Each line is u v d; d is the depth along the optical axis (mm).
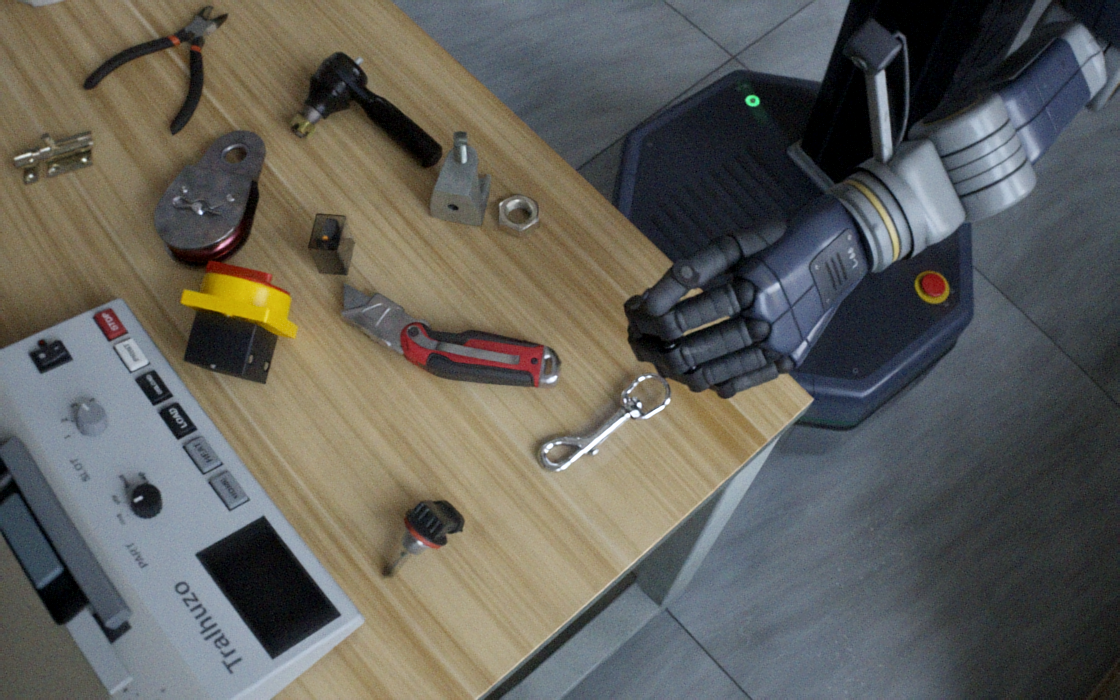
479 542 644
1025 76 630
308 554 612
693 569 1152
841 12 1790
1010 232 1609
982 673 1328
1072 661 1331
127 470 605
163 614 557
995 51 1020
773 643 1348
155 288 714
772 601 1371
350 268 721
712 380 585
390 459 665
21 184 751
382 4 820
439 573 636
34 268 721
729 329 563
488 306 710
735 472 666
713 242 569
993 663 1333
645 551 643
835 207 584
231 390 683
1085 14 729
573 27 1765
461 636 620
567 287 716
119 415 626
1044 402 1489
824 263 574
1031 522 1414
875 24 552
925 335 1258
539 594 631
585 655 1250
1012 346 1526
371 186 748
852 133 1223
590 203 743
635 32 1761
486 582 634
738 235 571
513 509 653
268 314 638
